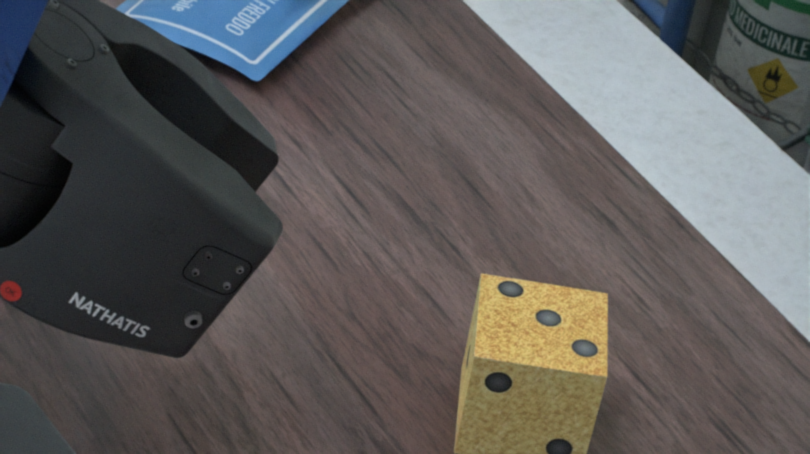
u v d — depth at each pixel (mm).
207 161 661
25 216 663
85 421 765
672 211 928
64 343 798
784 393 836
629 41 1044
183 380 791
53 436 312
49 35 647
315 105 955
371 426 785
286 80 968
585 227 908
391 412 793
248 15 977
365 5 1033
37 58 632
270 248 668
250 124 710
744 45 1961
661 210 927
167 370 794
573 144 959
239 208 660
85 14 674
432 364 819
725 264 901
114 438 760
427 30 1022
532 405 762
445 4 1045
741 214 935
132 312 673
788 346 861
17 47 610
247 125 707
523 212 910
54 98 634
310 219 884
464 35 1023
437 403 801
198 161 656
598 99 995
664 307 870
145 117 649
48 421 316
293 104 953
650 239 908
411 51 1004
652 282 883
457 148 943
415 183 916
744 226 928
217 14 974
